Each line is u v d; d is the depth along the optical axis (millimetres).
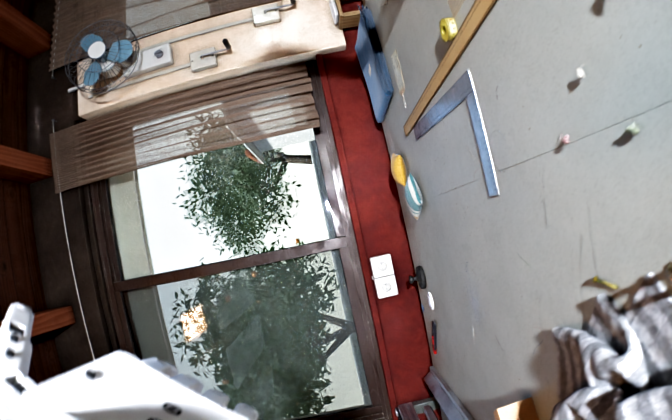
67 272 1590
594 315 386
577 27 323
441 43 710
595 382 352
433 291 1260
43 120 1638
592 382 354
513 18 437
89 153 1586
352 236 1653
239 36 1623
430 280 1275
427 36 777
